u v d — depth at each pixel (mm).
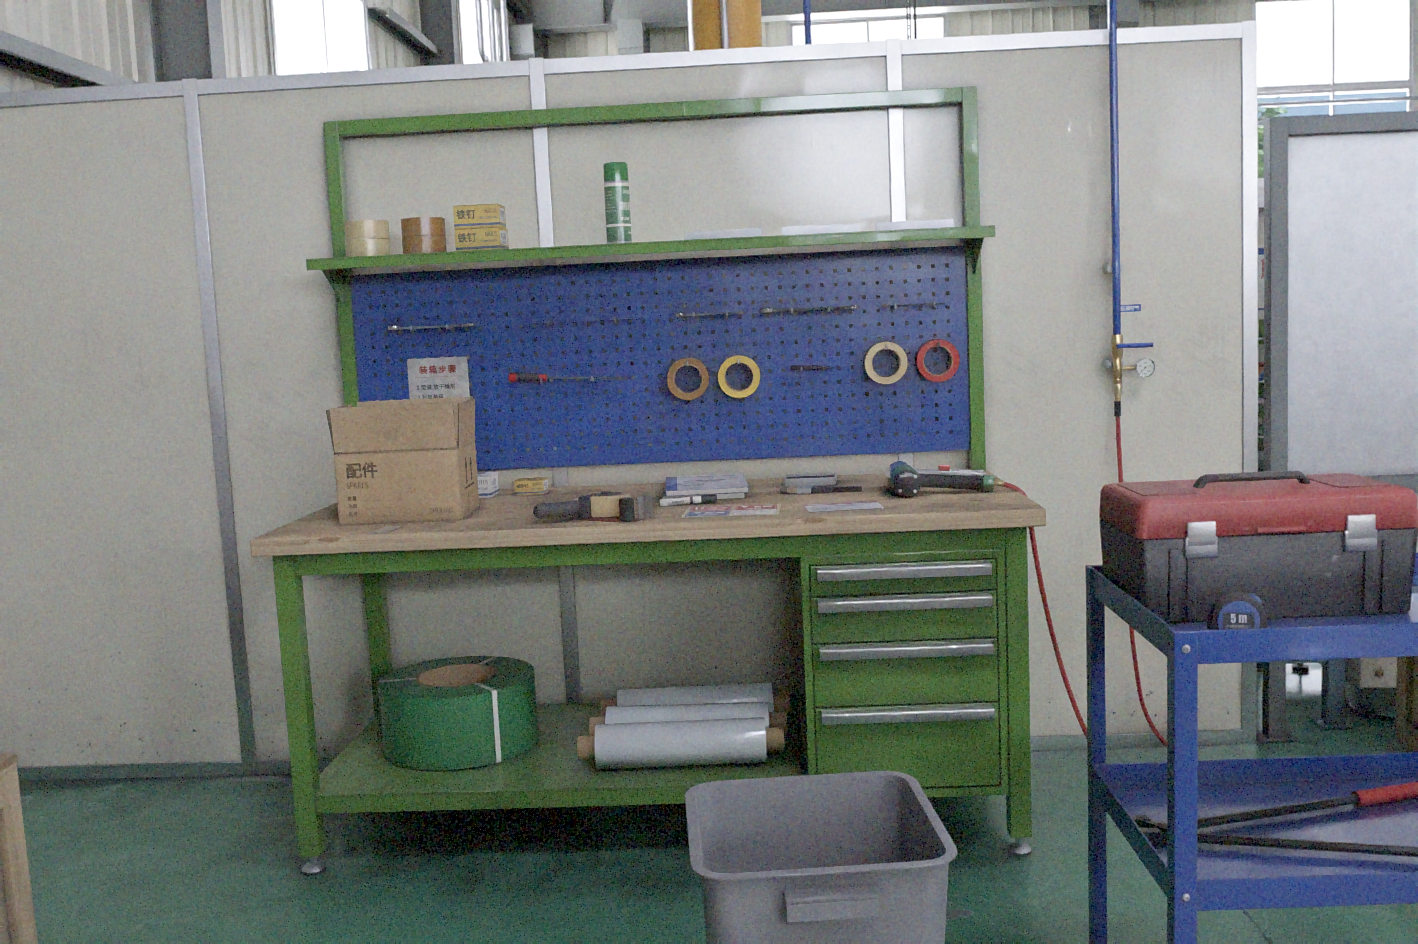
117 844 3294
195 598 3733
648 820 3306
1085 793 3347
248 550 3711
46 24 4617
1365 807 1961
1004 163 3504
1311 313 3565
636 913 2784
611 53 14361
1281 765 2082
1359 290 3552
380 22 8829
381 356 3593
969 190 3470
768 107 3465
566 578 3679
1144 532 1803
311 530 3027
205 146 3582
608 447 3636
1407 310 3553
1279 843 1815
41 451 3701
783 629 3676
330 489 3681
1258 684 4215
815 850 2016
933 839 1797
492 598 3699
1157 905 2703
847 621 2932
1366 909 2636
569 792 3010
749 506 3078
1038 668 3661
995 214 3520
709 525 2883
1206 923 2614
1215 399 3555
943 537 2901
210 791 3660
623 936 2681
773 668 3691
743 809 2007
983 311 3552
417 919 2800
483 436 3608
